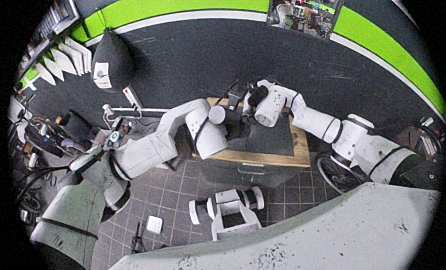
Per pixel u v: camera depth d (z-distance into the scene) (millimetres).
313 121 323
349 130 258
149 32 519
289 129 761
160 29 511
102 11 351
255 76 732
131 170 227
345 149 264
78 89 844
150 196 1155
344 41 425
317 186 1217
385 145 152
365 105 708
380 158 152
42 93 810
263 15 437
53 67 521
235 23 487
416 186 52
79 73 637
